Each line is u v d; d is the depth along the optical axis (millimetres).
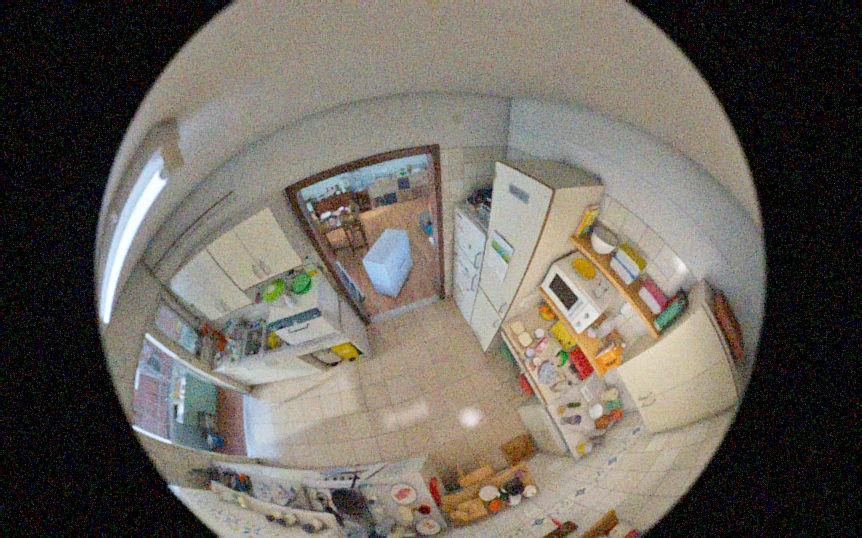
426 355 2327
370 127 1044
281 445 1343
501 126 1313
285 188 1060
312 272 1510
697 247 264
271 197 993
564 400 1049
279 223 977
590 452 655
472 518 521
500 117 1244
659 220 484
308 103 473
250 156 768
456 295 2651
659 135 247
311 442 1479
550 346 1354
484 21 92
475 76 481
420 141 1247
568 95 454
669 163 293
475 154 1460
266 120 401
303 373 1969
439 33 142
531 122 1079
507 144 1458
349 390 2023
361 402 1922
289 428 1553
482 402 1857
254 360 1382
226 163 676
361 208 5184
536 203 788
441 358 2285
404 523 515
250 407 1616
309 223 1350
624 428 582
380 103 936
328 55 151
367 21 82
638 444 321
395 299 2957
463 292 2309
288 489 551
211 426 994
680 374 244
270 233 966
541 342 1399
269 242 1001
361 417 1790
